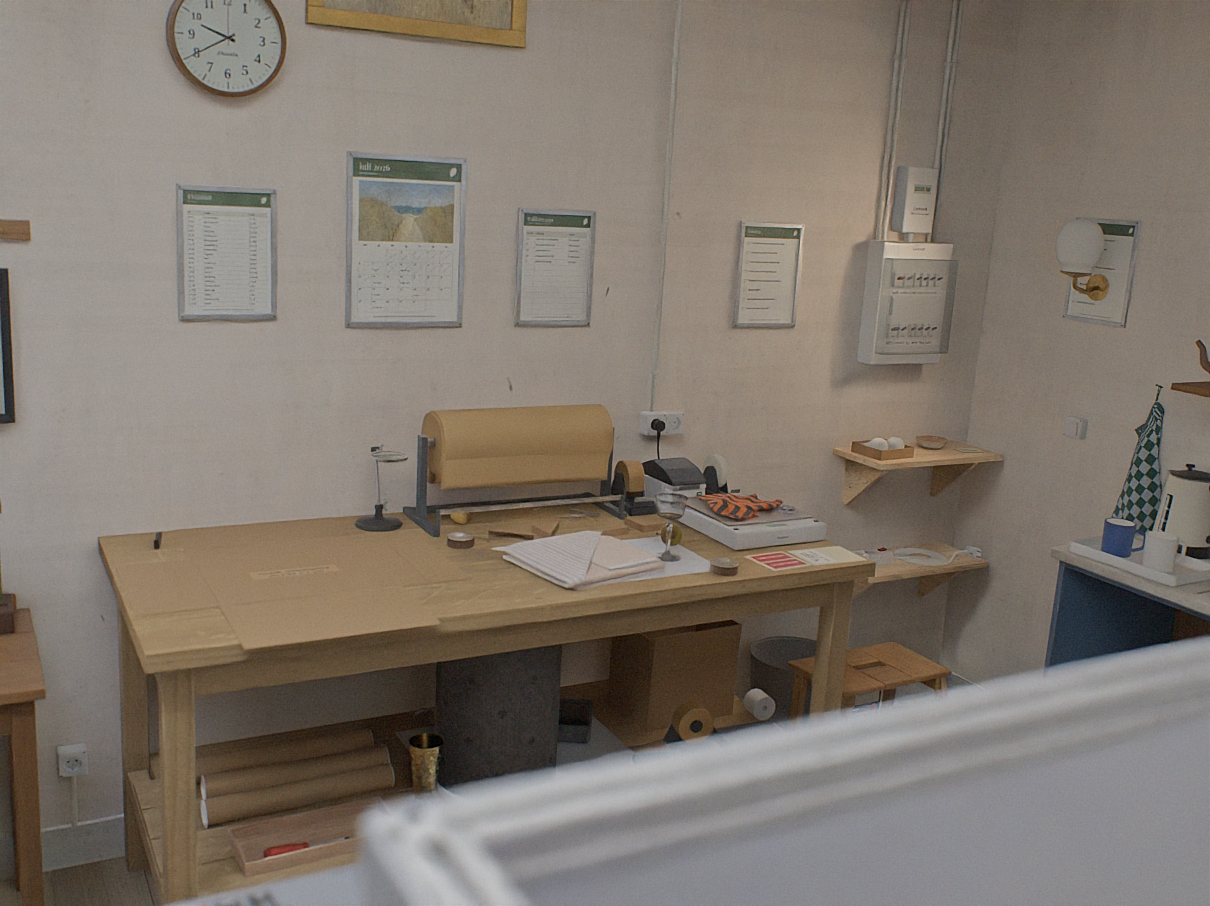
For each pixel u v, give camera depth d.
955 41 3.884
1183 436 3.559
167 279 2.922
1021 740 0.829
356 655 2.542
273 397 3.108
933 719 0.807
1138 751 0.953
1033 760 0.828
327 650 2.508
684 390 3.702
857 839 0.819
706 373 3.727
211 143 2.902
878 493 4.177
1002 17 3.971
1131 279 3.678
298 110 2.980
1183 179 3.514
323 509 3.238
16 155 2.713
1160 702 0.900
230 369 3.041
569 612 2.722
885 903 0.847
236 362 3.044
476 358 3.352
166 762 2.392
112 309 2.879
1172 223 3.553
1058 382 3.951
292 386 3.125
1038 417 4.032
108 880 3.064
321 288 3.104
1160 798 0.983
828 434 4.012
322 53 2.977
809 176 3.747
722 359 3.744
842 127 3.765
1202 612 2.906
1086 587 3.354
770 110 3.627
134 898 2.996
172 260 2.918
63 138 2.750
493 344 3.367
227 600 2.583
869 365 4.030
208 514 3.095
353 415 3.220
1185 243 3.519
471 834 0.625
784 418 3.910
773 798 0.729
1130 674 0.901
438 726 3.015
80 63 2.732
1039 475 4.041
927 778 0.779
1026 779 0.893
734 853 0.767
